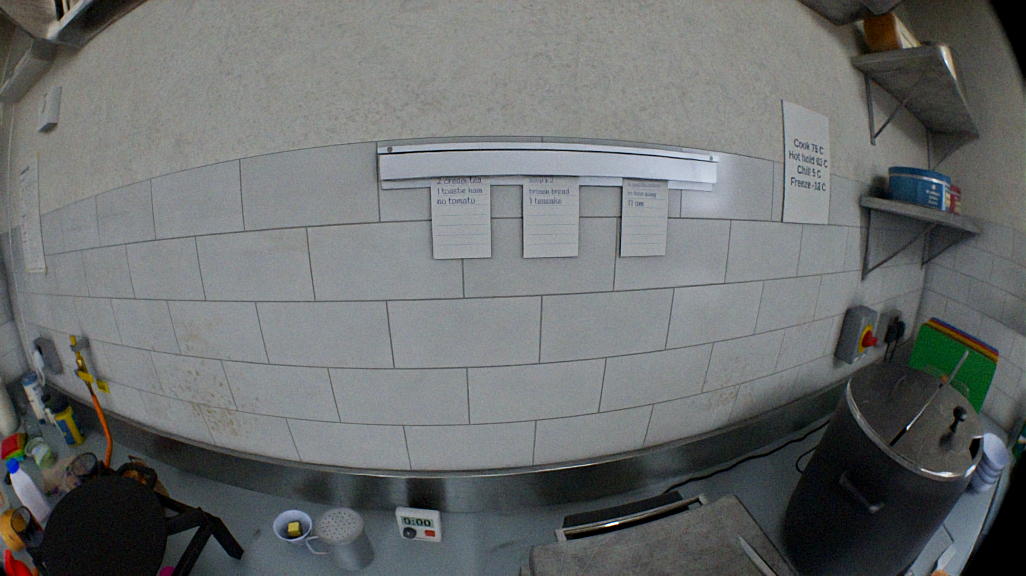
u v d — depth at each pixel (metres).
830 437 0.299
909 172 0.315
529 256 0.435
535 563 0.293
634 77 0.395
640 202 0.428
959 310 0.357
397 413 0.481
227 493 0.473
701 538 0.278
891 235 0.487
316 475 0.489
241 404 0.468
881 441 0.186
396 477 0.494
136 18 0.299
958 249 0.370
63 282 0.390
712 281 0.466
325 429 0.484
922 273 0.541
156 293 0.417
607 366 0.484
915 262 0.523
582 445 0.517
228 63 0.353
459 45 0.376
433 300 0.446
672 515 0.329
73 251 0.380
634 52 0.387
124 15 0.289
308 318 0.441
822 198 0.445
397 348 0.458
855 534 0.163
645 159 0.406
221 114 0.369
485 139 0.405
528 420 0.497
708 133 0.416
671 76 0.396
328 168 0.400
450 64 0.382
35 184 0.323
